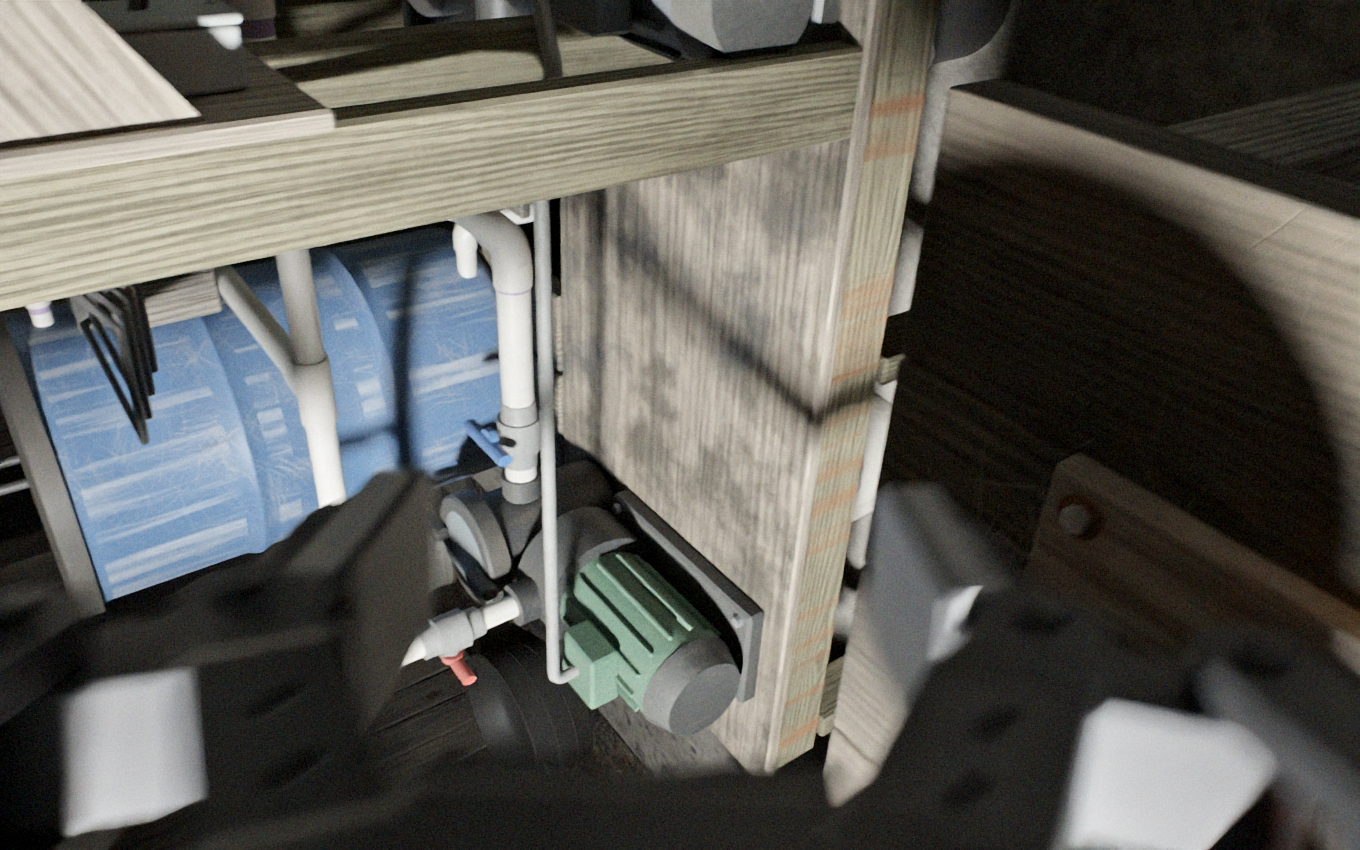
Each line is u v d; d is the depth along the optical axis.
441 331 1.732
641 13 0.963
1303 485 0.426
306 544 0.125
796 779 0.078
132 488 1.486
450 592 4.179
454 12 1.185
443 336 1.733
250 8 0.938
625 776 0.077
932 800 0.065
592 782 0.077
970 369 0.552
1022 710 0.075
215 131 0.663
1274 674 0.092
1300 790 0.082
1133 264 0.459
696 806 0.073
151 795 0.096
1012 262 0.511
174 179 0.681
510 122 0.808
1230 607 0.448
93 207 0.660
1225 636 0.099
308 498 1.668
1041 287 0.501
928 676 0.080
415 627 0.137
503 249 1.405
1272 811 0.093
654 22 0.951
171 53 0.687
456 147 0.790
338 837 0.056
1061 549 0.514
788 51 0.967
